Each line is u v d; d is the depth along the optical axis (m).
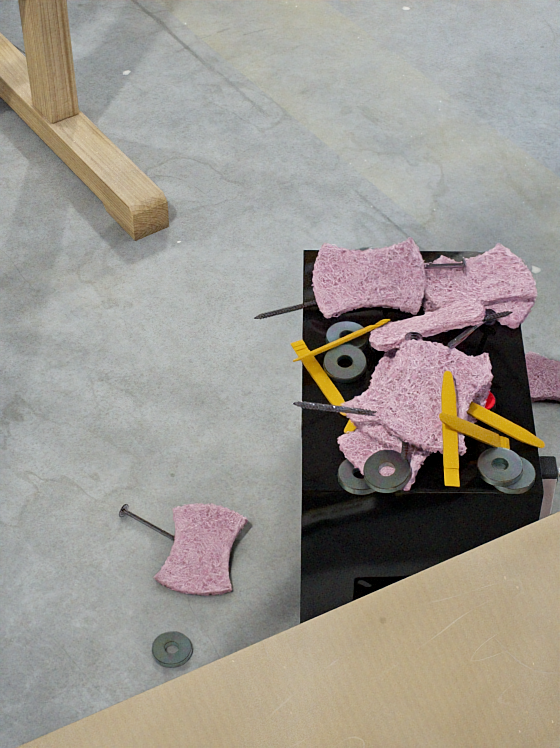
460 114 2.644
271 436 2.116
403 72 2.735
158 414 2.146
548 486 1.664
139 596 1.925
